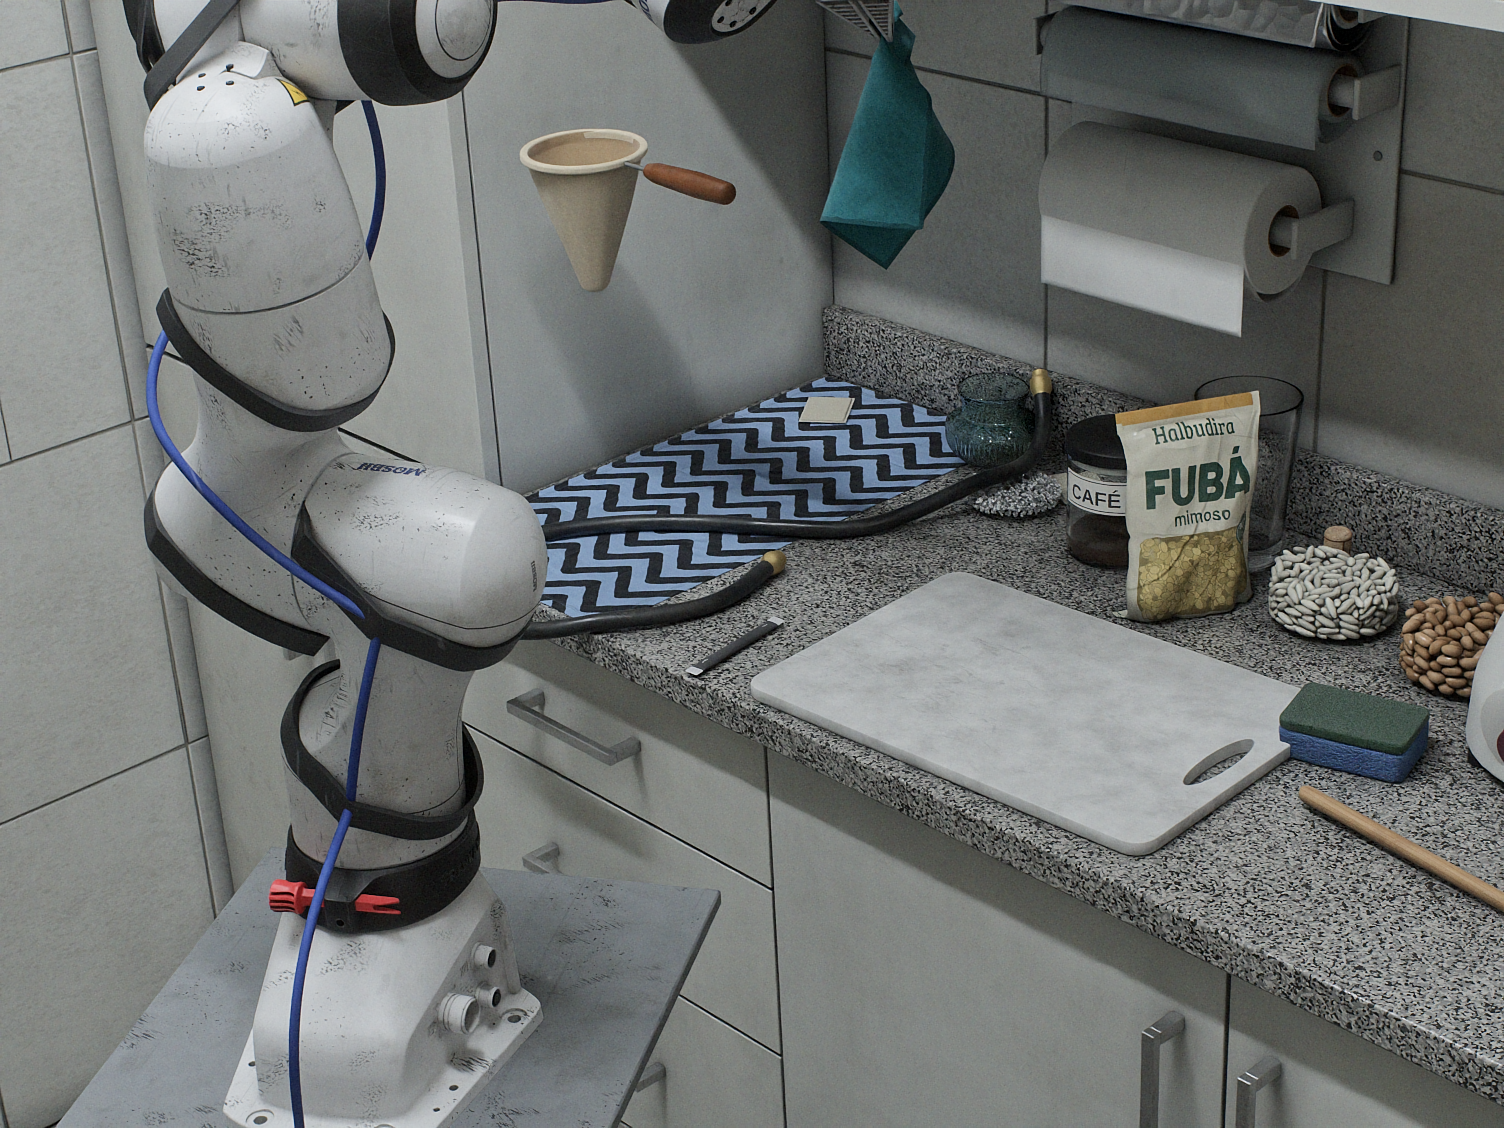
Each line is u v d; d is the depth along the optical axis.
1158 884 1.712
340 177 1.372
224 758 2.923
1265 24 1.962
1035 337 2.377
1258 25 1.966
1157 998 1.755
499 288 2.263
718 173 2.405
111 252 2.677
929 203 2.055
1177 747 1.852
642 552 2.220
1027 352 2.391
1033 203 2.322
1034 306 2.365
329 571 1.452
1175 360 2.259
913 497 2.299
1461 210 1.990
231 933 1.748
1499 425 2.030
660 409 2.443
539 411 2.338
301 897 1.549
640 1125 2.339
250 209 1.329
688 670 2.011
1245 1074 1.675
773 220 2.473
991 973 1.882
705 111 2.370
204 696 2.907
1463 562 2.073
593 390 2.376
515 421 2.321
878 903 1.956
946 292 2.445
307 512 1.466
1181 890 1.704
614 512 2.299
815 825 1.982
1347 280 2.092
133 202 2.636
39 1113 2.941
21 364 2.643
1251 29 1.971
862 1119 2.070
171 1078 1.603
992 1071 1.920
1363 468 2.137
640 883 1.780
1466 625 1.929
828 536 2.224
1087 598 2.100
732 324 2.476
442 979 1.561
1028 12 2.250
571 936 1.724
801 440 2.427
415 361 2.337
